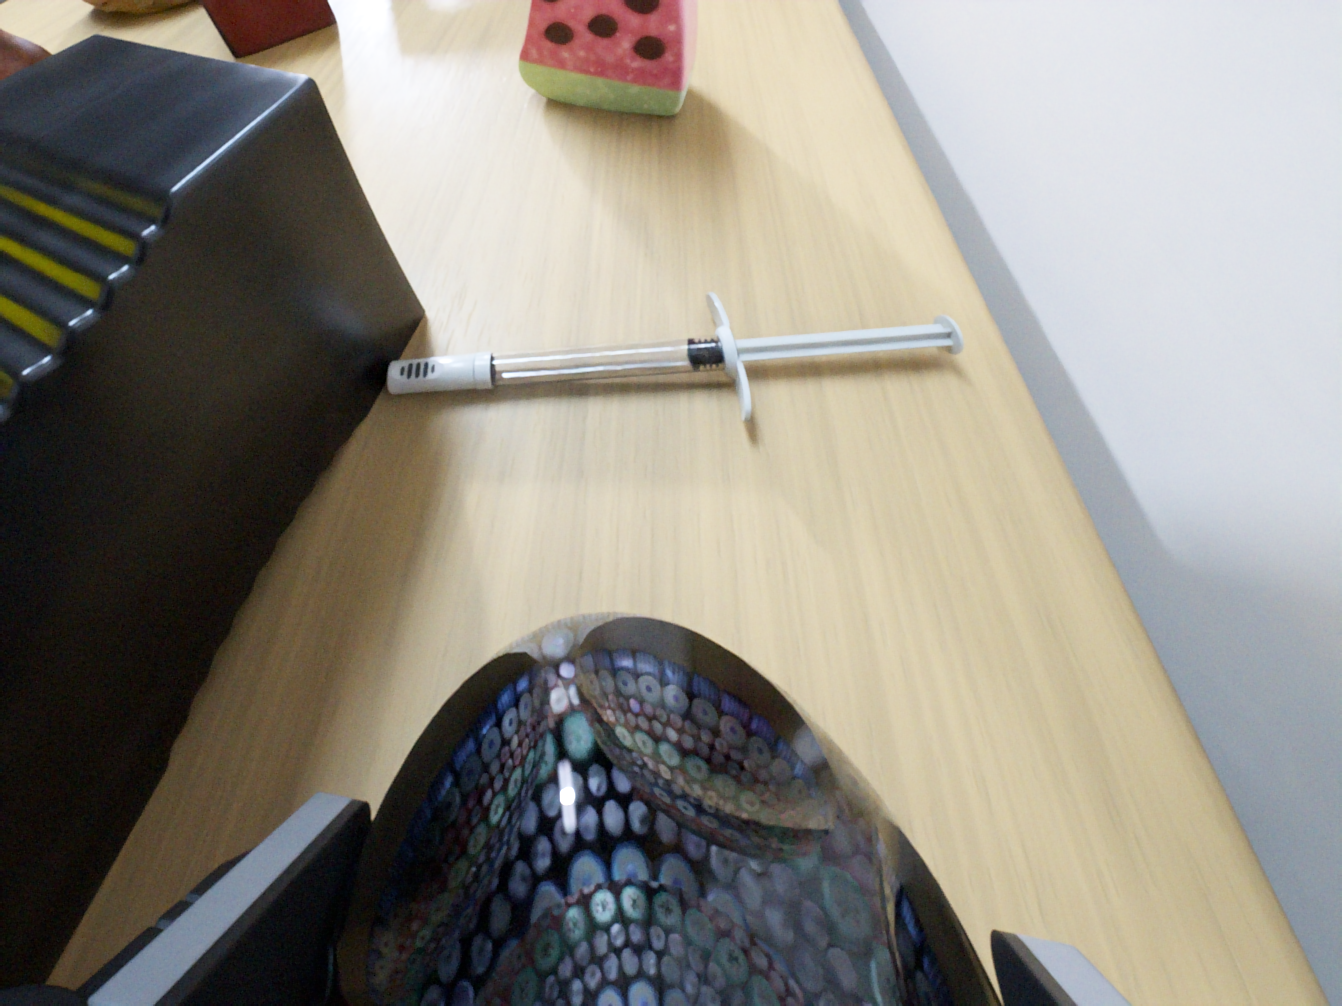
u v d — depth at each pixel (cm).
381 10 25.5
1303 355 7.3
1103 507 10.2
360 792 7.3
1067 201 11.4
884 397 10.2
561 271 13.2
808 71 18.0
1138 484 9.5
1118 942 5.8
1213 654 8.2
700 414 10.4
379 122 18.8
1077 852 6.3
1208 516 8.3
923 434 9.7
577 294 12.7
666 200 14.5
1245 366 7.9
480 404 11.0
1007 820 6.5
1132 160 9.9
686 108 17.3
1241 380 8.0
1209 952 5.7
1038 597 7.9
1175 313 9.0
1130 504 9.6
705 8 21.9
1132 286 9.8
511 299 12.8
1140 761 6.7
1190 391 8.7
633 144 16.3
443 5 25.0
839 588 8.3
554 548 9.1
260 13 22.8
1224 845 6.2
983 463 9.2
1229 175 8.3
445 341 12.2
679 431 10.2
